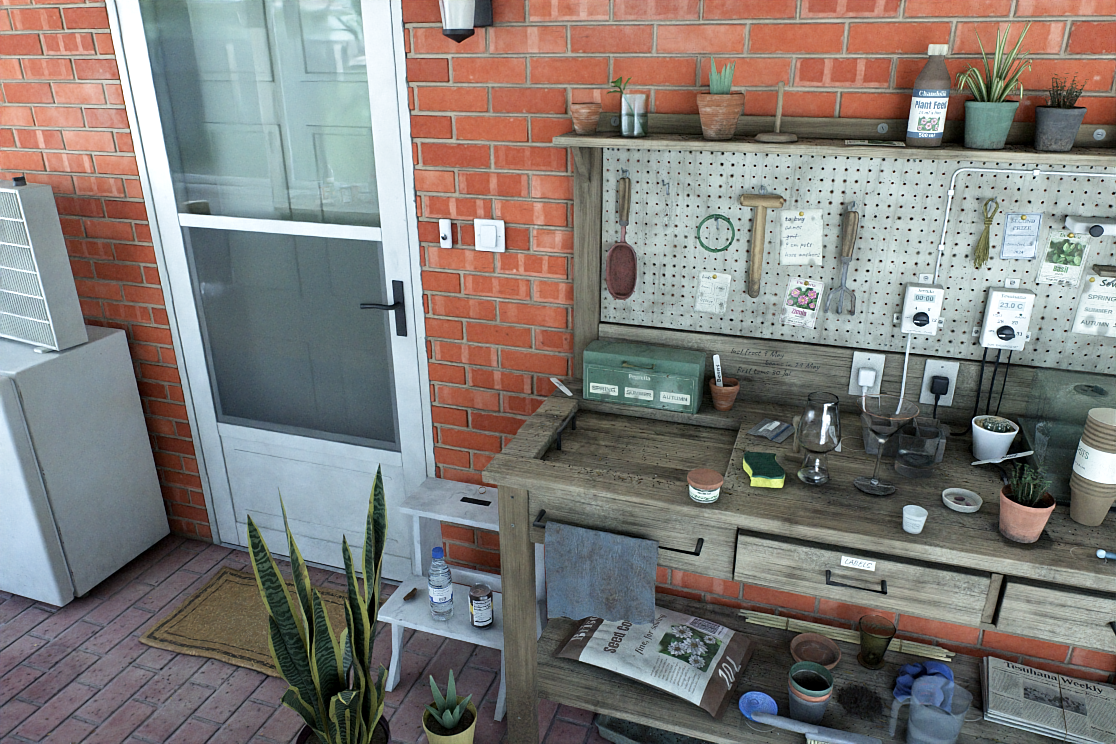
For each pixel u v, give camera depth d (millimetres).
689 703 1942
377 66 2088
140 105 2374
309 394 2574
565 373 2235
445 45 2005
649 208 1950
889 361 1886
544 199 2073
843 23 1708
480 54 1988
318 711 1822
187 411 2772
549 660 2080
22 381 2353
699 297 1988
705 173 1876
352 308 2397
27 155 2583
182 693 2291
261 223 2388
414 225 2220
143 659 2418
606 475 1677
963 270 1772
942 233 1754
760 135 1729
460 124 2068
